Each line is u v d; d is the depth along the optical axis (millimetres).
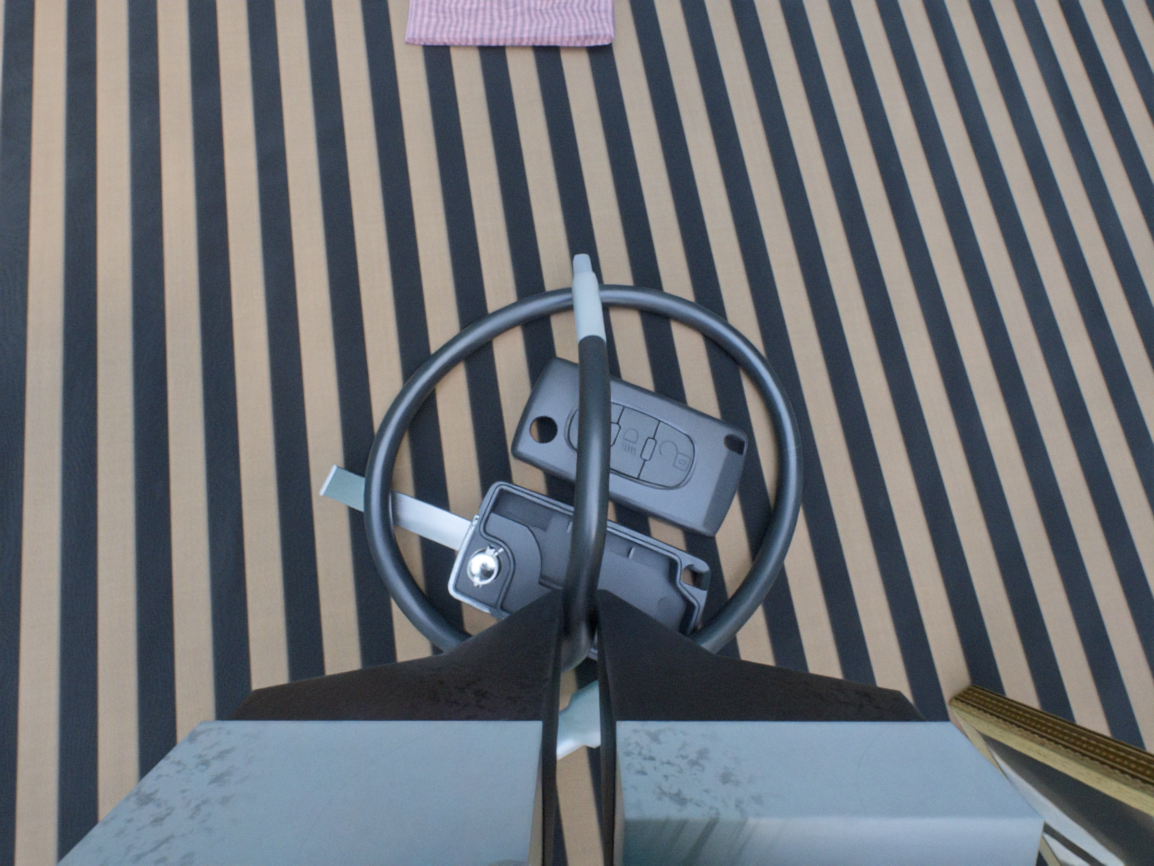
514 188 169
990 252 177
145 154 162
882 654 149
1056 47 197
